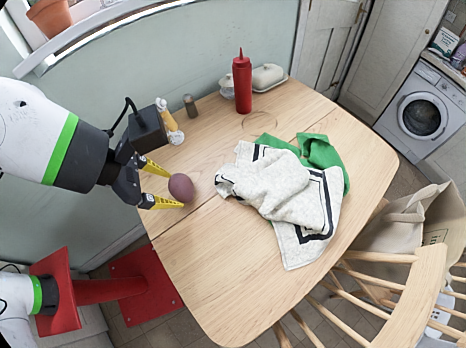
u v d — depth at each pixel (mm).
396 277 315
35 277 262
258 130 482
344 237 321
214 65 558
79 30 205
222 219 357
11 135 76
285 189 327
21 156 90
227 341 232
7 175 250
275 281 288
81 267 781
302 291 274
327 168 372
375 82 1139
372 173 395
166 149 463
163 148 466
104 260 908
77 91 315
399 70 901
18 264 370
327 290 818
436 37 634
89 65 297
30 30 157
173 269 304
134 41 335
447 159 858
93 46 273
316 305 344
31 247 426
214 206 372
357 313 716
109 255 912
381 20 770
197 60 502
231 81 500
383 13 721
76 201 521
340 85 1492
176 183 340
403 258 256
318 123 491
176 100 568
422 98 840
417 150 1104
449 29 549
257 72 549
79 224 598
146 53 381
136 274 888
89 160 159
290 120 500
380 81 1095
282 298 271
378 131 1392
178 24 373
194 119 521
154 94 493
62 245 577
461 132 669
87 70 301
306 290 275
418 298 163
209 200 381
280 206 326
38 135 101
